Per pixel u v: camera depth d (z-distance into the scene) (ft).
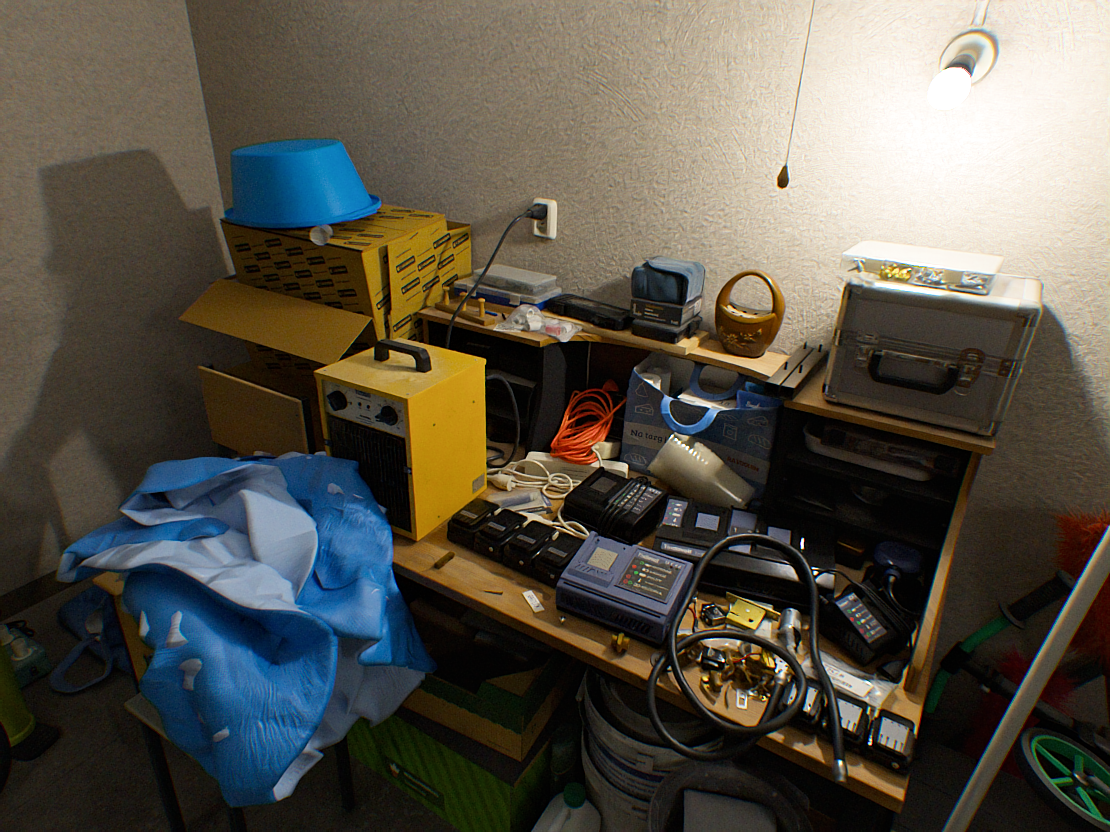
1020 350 4.073
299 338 6.115
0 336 7.139
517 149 6.285
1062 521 5.064
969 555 5.482
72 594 8.243
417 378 4.877
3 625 7.164
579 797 5.080
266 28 7.328
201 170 8.390
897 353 4.396
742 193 5.399
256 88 7.708
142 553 4.331
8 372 7.274
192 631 3.978
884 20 4.571
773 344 5.689
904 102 4.665
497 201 6.591
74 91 7.148
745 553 4.629
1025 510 5.161
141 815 5.886
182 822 5.627
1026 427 4.966
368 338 6.223
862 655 4.105
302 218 6.059
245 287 6.768
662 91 5.445
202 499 4.930
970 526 5.400
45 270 7.315
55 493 7.949
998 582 5.443
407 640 5.007
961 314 4.158
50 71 6.948
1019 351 4.076
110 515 8.532
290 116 7.593
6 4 6.565
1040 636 5.428
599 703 5.636
